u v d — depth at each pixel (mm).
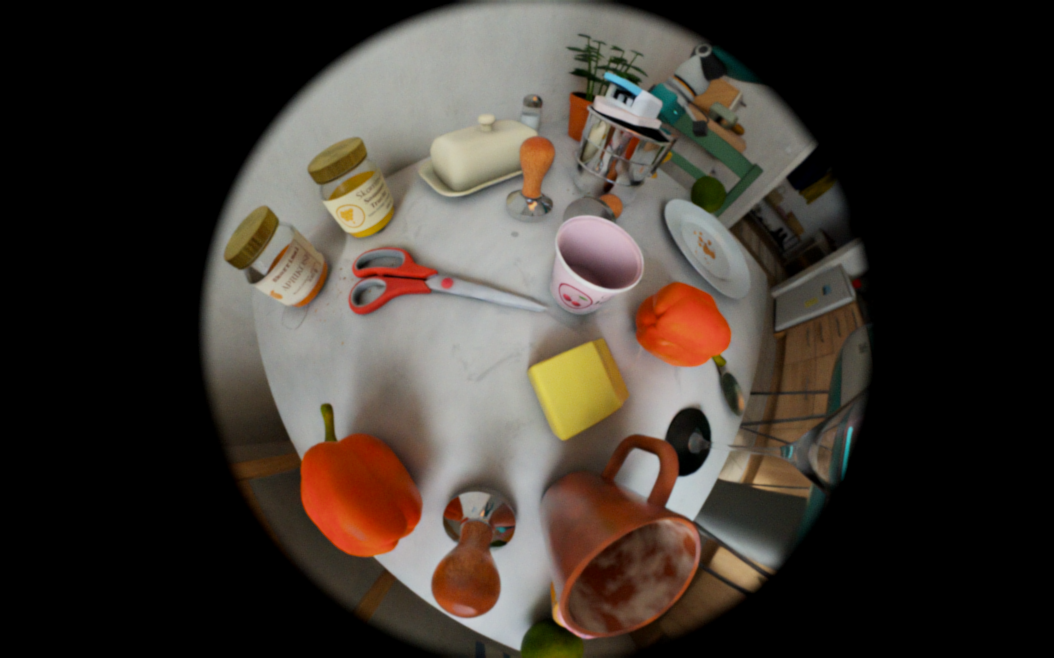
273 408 269
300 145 104
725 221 1535
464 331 177
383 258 187
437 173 221
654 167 278
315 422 126
